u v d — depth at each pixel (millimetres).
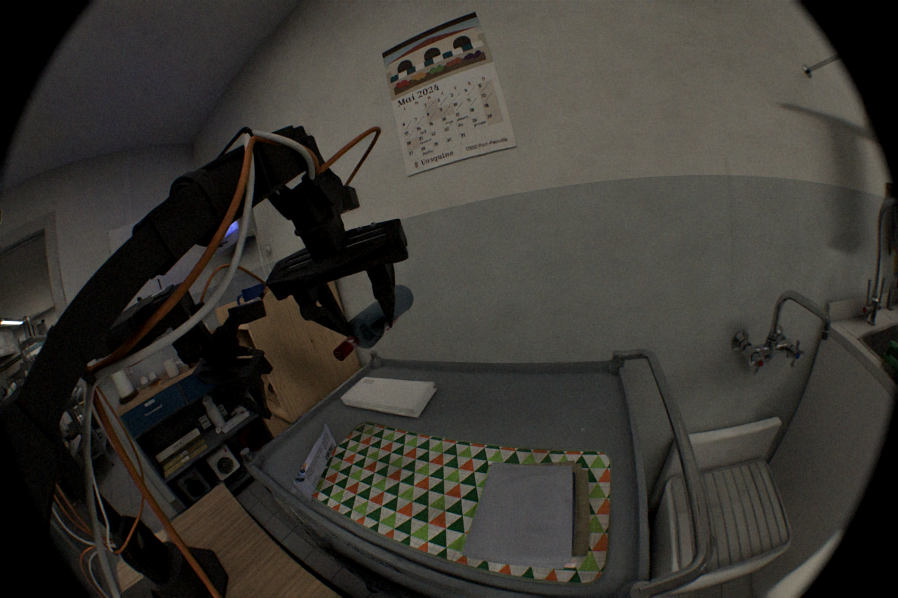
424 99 591
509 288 677
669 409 310
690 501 166
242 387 281
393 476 403
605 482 292
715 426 503
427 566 236
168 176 1116
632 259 524
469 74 524
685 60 288
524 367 638
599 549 199
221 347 266
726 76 243
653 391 581
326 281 254
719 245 409
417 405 570
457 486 363
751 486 367
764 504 258
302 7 594
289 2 556
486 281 697
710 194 386
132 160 819
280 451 488
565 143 506
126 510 632
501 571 212
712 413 503
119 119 497
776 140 226
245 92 862
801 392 304
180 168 1192
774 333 320
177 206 80
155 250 71
